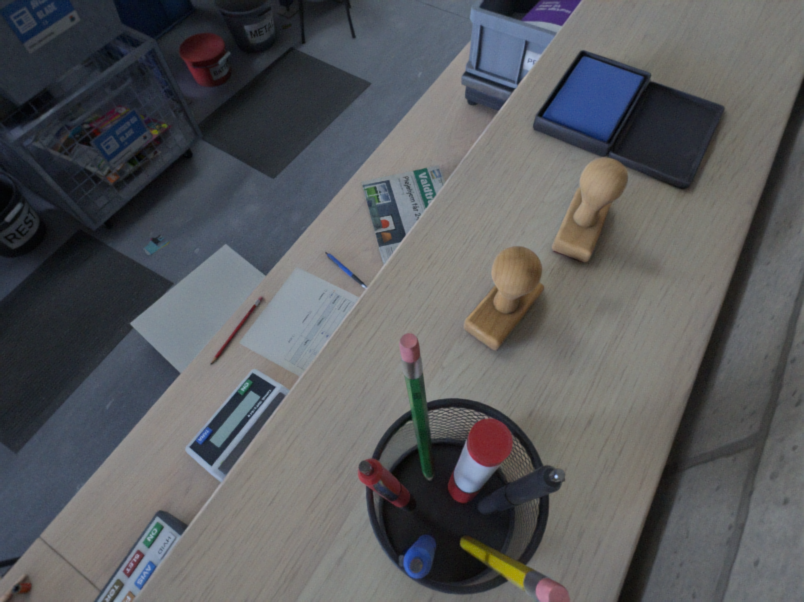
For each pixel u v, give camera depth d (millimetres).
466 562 292
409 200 1203
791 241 346
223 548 300
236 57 2879
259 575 293
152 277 2163
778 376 268
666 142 450
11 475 1780
